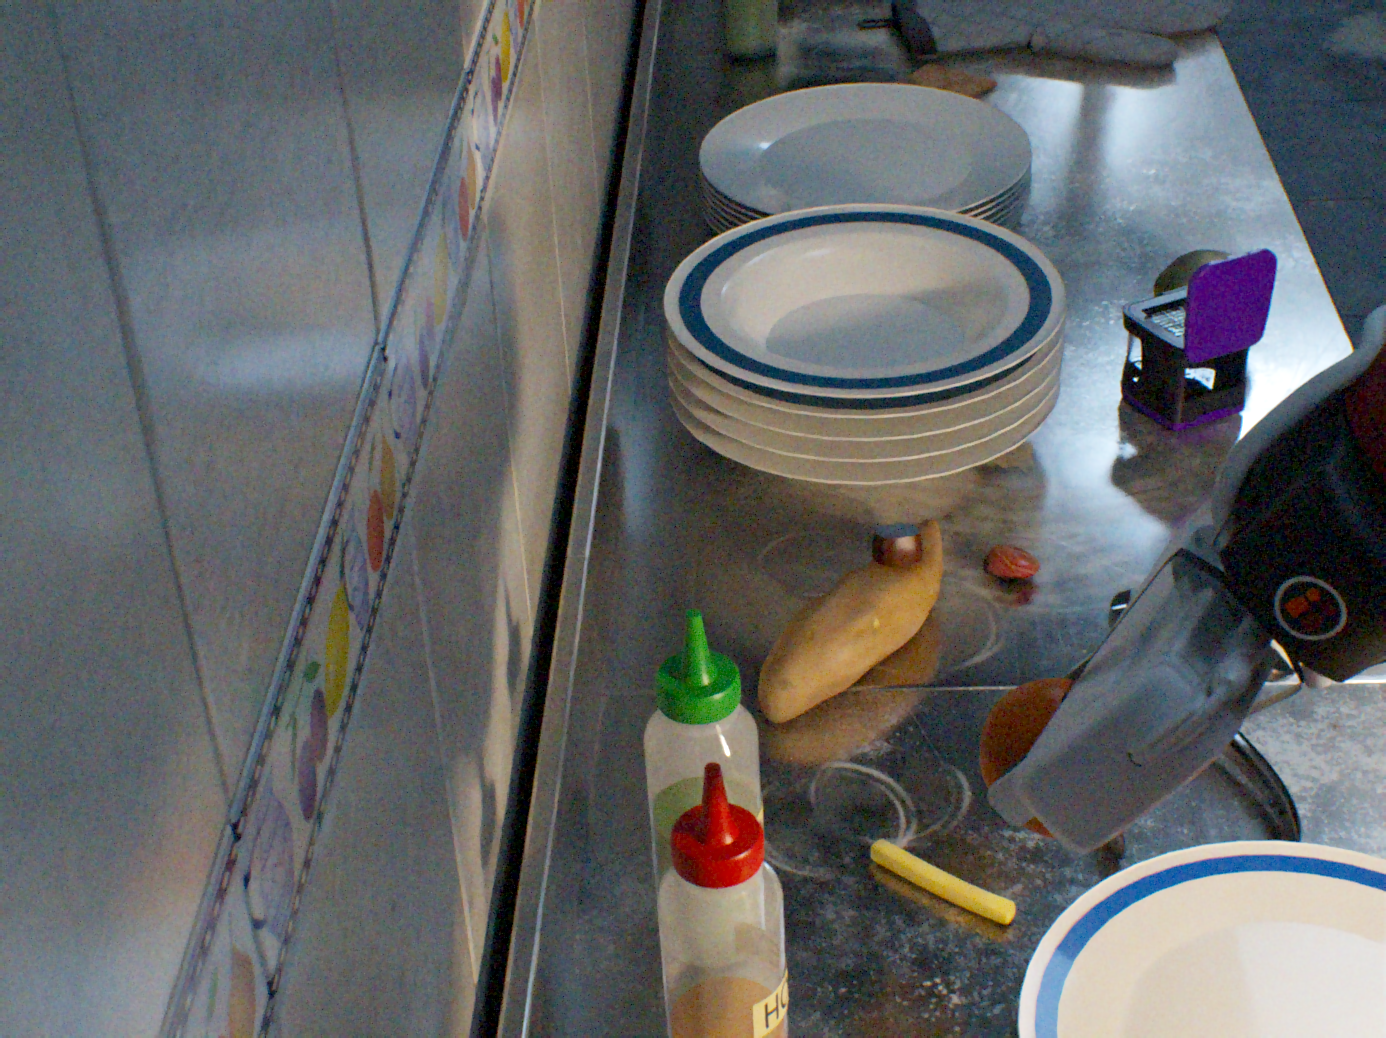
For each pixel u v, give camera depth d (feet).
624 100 6.114
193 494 1.809
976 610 4.435
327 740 2.274
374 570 2.530
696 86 6.733
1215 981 3.539
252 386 2.005
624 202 5.329
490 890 3.357
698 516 4.764
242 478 1.964
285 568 2.116
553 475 4.278
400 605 2.686
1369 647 2.286
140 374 1.673
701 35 7.078
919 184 5.744
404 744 2.691
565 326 4.543
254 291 2.019
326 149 2.332
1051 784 2.384
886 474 4.620
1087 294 5.517
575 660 3.827
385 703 2.579
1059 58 6.786
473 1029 3.168
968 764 4.042
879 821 3.924
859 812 3.946
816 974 3.621
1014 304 4.779
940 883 3.734
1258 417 4.996
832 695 4.168
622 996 3.600
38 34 1.464
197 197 1.838
